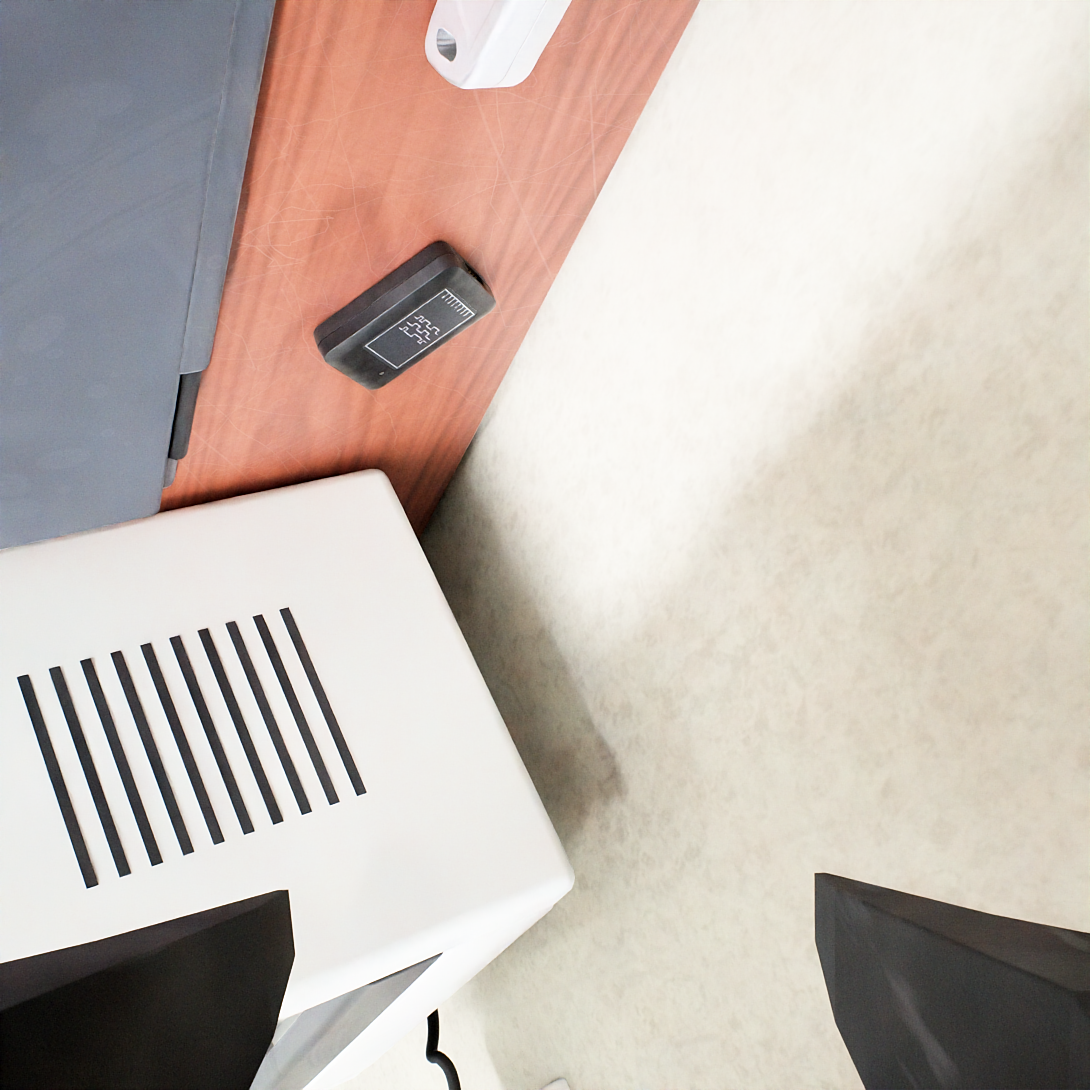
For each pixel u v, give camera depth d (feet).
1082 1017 0.338
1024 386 1.191
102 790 1.496
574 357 1.787
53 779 1.484
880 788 1.464
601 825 1.997
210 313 1.298
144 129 1.061
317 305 1.515
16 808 1.456
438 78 1.287
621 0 1.307
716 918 1.791
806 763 1.561
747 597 1.587
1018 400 1.200
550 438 1.882
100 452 1.418
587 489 1.830
